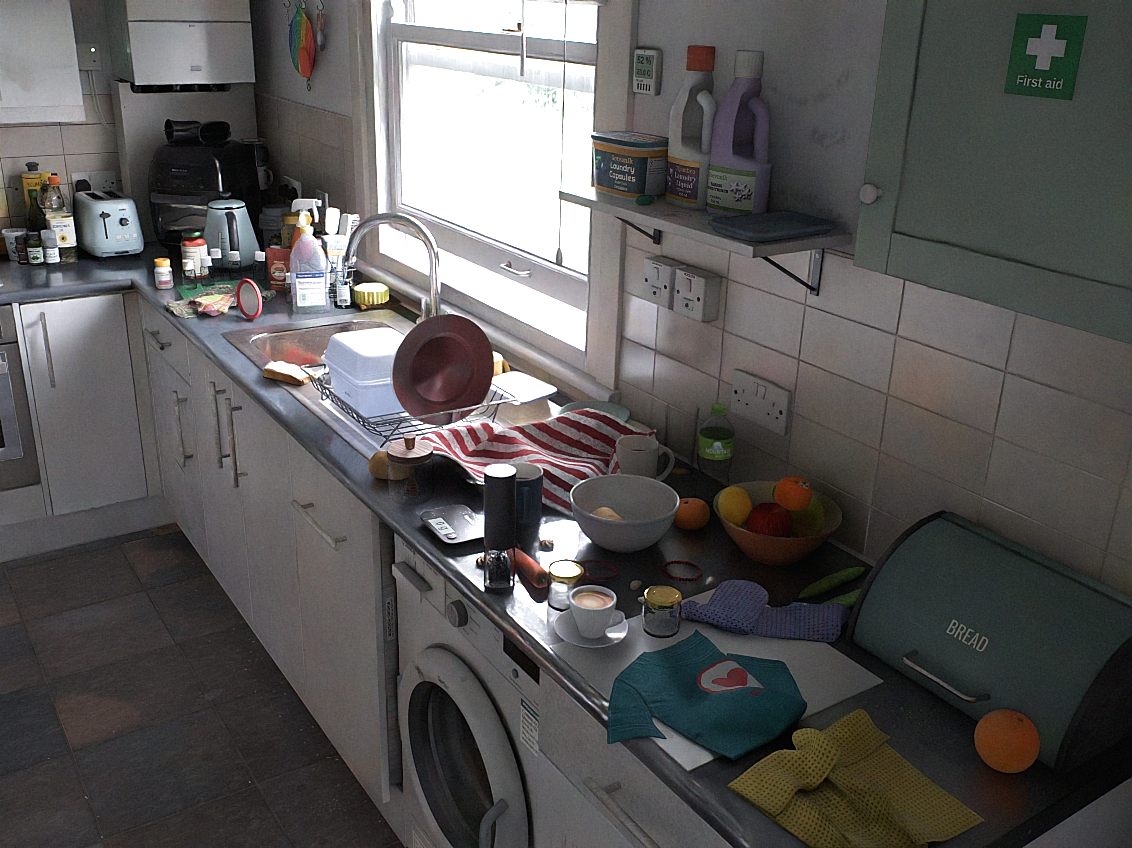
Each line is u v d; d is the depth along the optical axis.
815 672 1.536
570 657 1.552
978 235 1.364
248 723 2.816
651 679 1.501
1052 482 1.528
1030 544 1.577
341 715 2.479
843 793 1.302
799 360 1.902
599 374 2.409
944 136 1.379
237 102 3.906
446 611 1.975
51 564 3.539
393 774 2.345
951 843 1.237
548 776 1.662
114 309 3.435
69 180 3.794
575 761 1.580
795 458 1.954
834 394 1.846
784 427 1.950
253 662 3.068
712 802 1.289
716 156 1.822
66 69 3.394
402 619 2.175
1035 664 1.388
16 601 3.328
